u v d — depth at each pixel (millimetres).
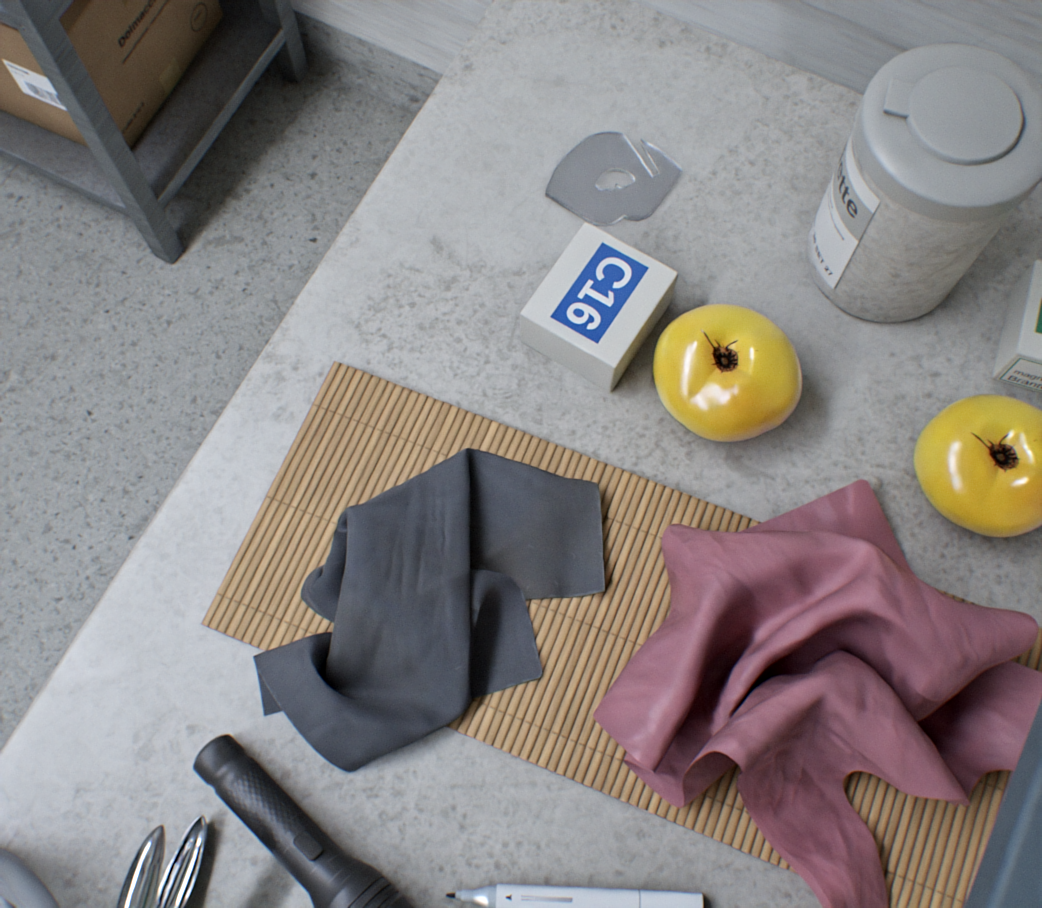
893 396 810
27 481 1722
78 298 1824
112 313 1814
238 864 709
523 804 720
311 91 1952
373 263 848
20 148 1754
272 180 1894
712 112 891
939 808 713
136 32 1640
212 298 1822
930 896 696
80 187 1732
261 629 753
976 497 726
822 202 801
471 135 885
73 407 1761
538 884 704
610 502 781
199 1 1753
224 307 1817
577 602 758
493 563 764
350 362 822
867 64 1388
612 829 714
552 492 770
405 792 723
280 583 763
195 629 758
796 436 801
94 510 1706
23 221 1871
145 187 1671
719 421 750
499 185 870
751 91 897
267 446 801
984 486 725
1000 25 1246
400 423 801
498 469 780
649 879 704
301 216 1871
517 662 743
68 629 1646
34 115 1734
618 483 785
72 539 1691
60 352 1792
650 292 789
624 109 892
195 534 780
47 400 1765
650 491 783
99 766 729
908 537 776
